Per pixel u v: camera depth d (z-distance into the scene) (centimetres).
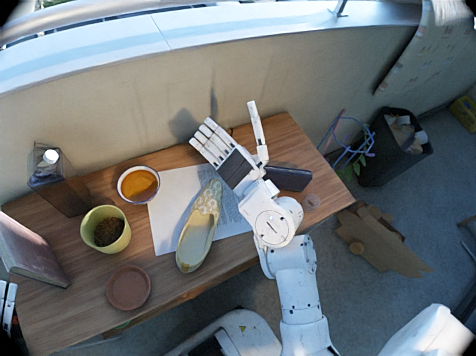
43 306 53.3
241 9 68.9
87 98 54.5
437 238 170.7
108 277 59.8
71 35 52.1
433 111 246.4
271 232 44.8
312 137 141.7
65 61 47.4
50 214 64.9
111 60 49.4
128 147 75.1
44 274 45.9
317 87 99.7
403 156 142.1
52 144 59.3
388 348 26.5
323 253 151.8
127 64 52.9
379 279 148.4
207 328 90.4
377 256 143.5
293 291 44.5
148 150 81.1
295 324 42.7
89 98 54.8
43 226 62.9
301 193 81.8
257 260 115.7
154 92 63.2
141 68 55.6
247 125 93.2
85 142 64.8
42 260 49.9
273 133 93.3
